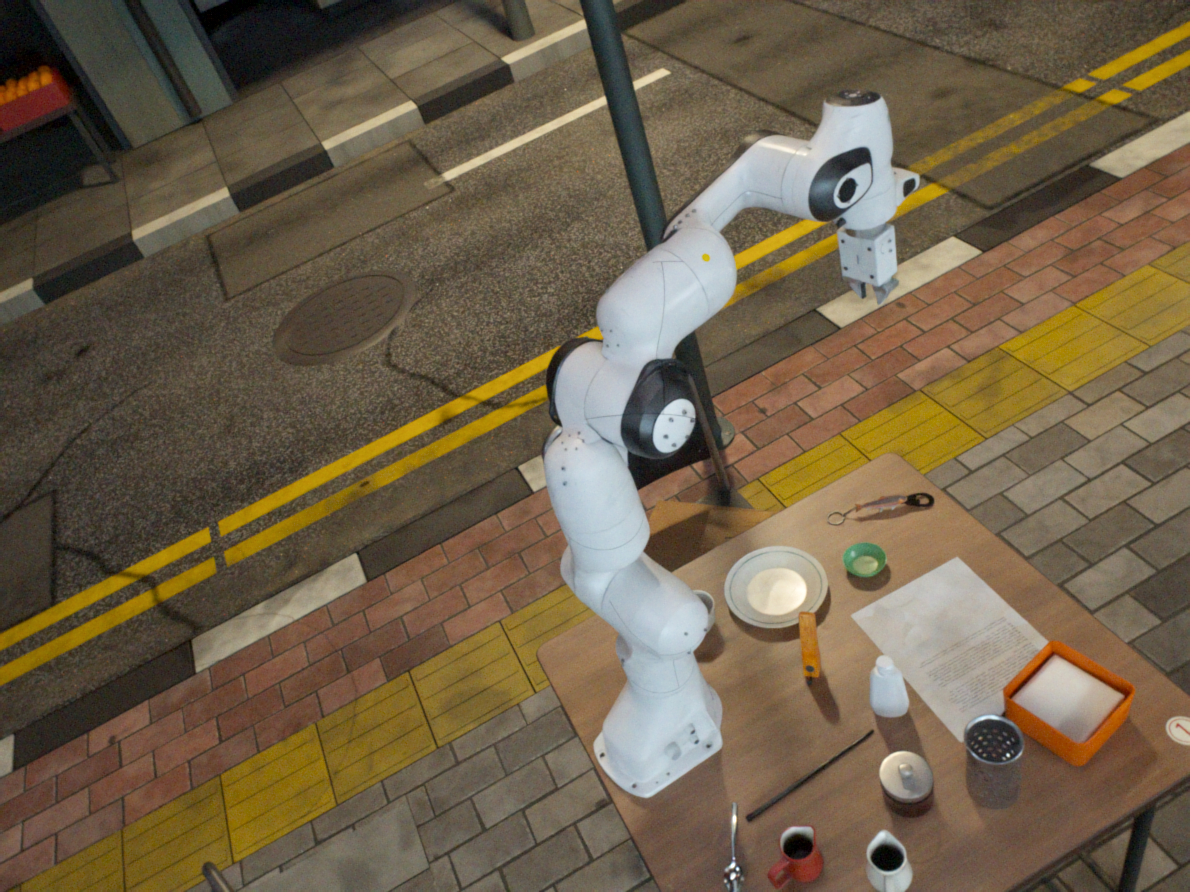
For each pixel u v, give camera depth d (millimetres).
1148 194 3387
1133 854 1584
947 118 4129
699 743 1530
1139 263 3149
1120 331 2959
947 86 4325
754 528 1829
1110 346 2926
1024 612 1543
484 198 4855
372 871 2376
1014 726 1281
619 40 2264
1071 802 1319
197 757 2798
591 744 1597
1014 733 1288
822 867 1322
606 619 1351
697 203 1245
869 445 2914
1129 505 2508
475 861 2319
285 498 3555
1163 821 1953
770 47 5168
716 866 1395
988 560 1631
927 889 1293
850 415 3031
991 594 1582
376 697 2764
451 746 2576
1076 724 1342
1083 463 2643
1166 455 2584
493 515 3174
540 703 2590
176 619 3246
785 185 1241
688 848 1426
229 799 2656
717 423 3095
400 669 2816
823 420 3049
